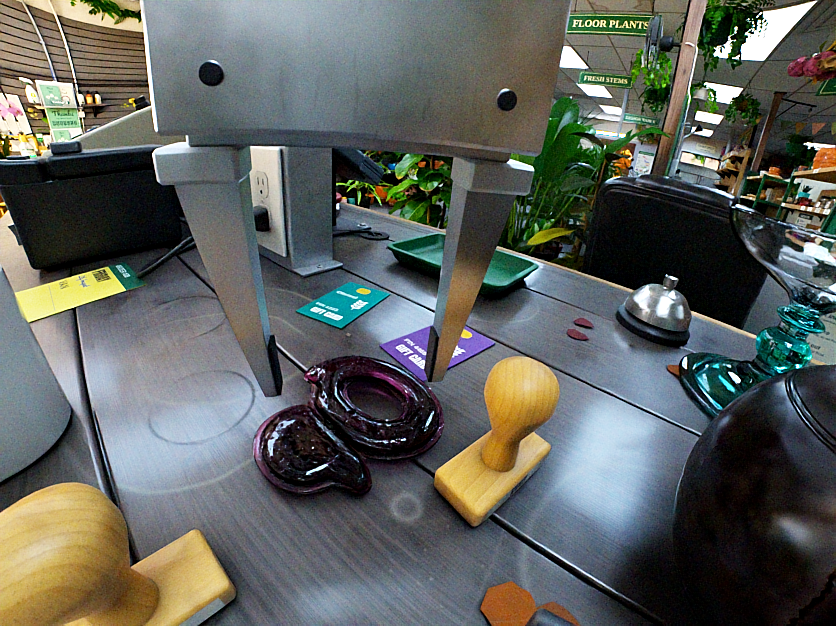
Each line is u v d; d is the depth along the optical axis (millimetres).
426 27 76
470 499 135
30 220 286
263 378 151
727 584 70
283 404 196
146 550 108
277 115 80
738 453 84
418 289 369
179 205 586
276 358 154
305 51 73
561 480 165
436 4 74
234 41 68
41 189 284
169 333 246
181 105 72
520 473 149
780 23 2081
